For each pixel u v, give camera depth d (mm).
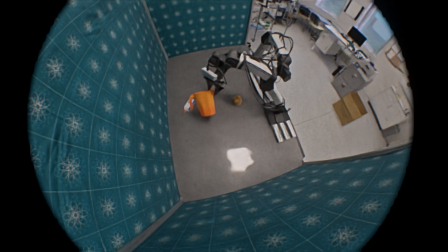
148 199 377
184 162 784
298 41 2586
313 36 2522
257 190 590
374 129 1583
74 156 148
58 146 111
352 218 108
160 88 862
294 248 126
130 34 457
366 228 62
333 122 1660
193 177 746
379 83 1479
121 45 386
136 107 485
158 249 189
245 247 178
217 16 892
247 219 312
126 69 430
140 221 277
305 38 2709
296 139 848
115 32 331
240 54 526
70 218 75
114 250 123
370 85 1780
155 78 786
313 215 199
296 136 857
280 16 2696
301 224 189
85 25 168
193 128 881
